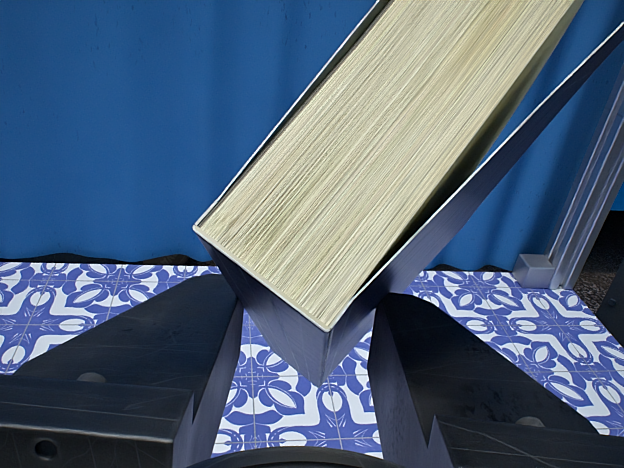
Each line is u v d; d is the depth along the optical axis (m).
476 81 0.100
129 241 0.689
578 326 0.707
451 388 0.107
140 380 0.097
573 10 0.123
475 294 0.739
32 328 0.583
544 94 0.668
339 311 0.086
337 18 0.582
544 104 0.102
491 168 0.117
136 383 0.096
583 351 0.665
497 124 0.143
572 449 0.081
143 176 0.651
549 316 0.717
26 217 0.658
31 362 0.099
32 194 0.646
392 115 0.098
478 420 0.086
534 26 0.104
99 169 0.639
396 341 0.125
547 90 0.668
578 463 0.078
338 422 0.527
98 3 0.544
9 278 0.647
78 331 0.588
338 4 0.574
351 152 0.095
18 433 0.072
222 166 0.666
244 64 0.607
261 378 0.563
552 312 0.726
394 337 0.127
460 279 0.766
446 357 0.120
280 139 0.096
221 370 0.118
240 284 0.110
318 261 0.089
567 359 0.649
